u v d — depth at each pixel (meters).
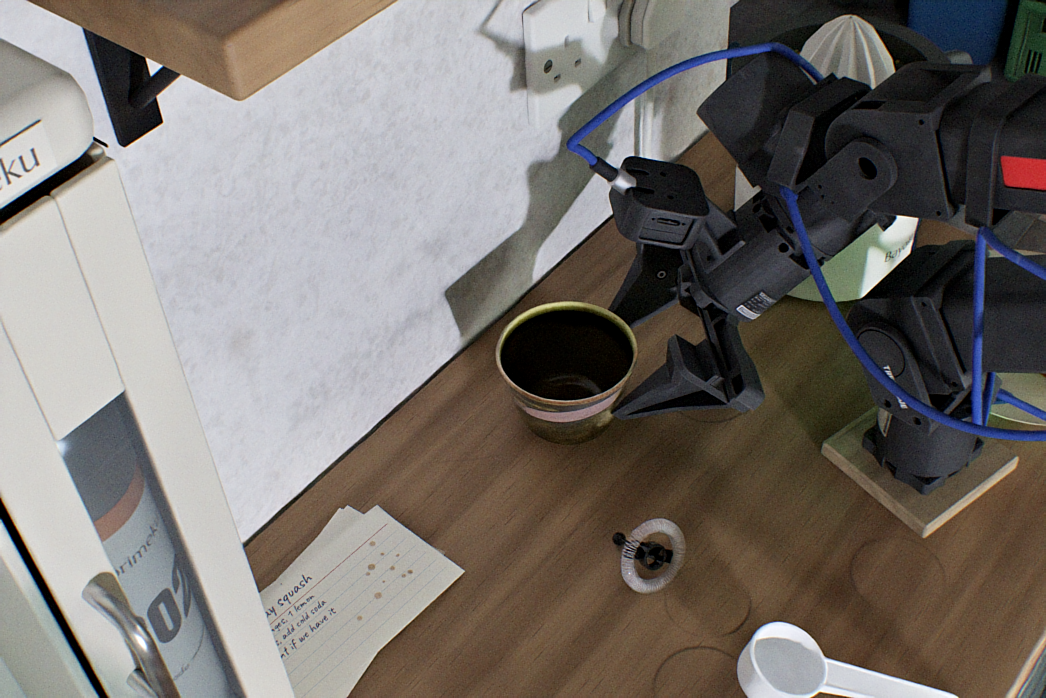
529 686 0.718
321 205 0.727
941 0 2.640
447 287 0.865
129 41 0.383
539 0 0.810
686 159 1.047
